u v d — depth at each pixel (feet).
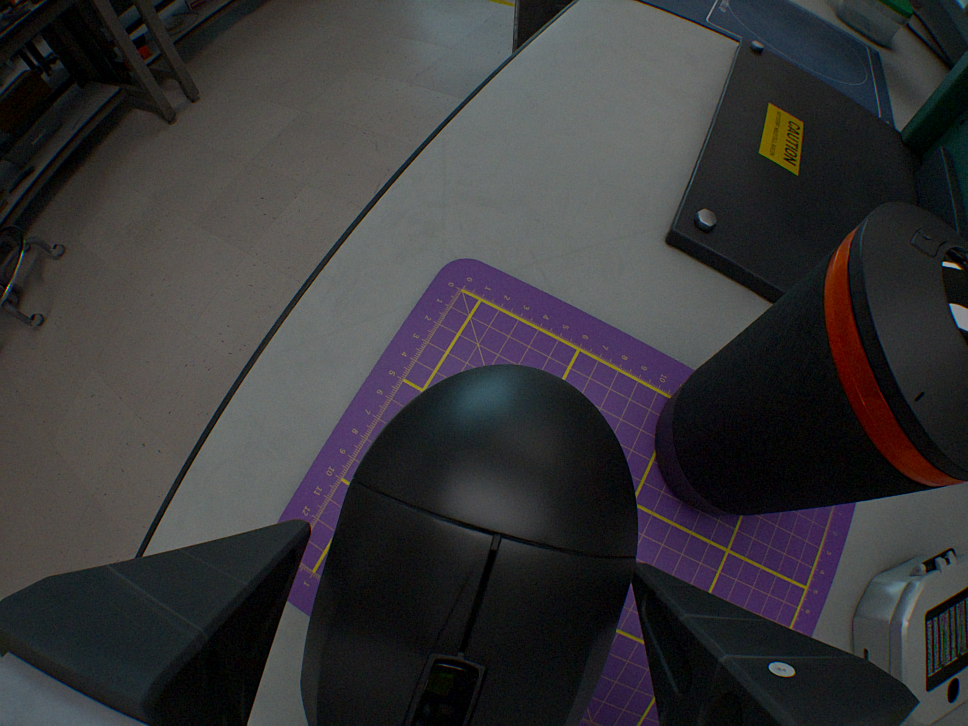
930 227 0.217
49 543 3.095
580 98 0.869
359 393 0.632
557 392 0.290
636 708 0.482
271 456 0.610
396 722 0.218
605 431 0.284
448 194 0.768
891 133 0.864
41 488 3.286
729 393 0.391
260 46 5.644
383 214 0.753
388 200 0.764
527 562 0.222
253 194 4.475
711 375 0.446
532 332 0.665
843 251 0.250
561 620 0.224
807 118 0.842
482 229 0.741
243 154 4.714
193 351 3.830
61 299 4.067
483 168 0.790
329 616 0.237
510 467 0.241
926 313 0.191
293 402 0.638
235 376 3.748
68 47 4.102
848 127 0.848
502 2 5.928
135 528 3.234
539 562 0.223
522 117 0.842
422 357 0.651
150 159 4.805
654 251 0.731
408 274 0.711
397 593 0.225
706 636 0.198
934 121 0.733
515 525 0.227
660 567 0.550
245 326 3.917
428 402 0.281
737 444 0.381
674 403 0.545
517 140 0.817
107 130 5.162
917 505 0.571
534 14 4.140
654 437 0.612
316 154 4.659
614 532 0.247
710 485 0.462
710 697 0.172
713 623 0.212
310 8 6.043
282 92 5.127
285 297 4.017
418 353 0.653
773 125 0.817
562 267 0.717
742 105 0.836
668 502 0.580
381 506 0.243
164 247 4.262
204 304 4.002
